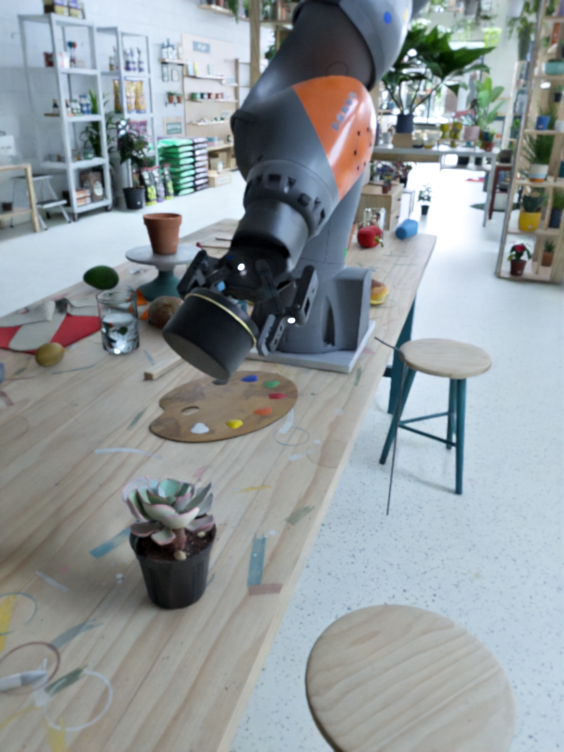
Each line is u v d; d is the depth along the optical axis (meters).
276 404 1.060
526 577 1.768
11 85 5.898
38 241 5.549
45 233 5.862
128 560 0.707
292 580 0.696
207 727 0.523
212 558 0.712
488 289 4.420
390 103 9.363
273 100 0.702
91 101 6.655
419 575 1.768
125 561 0.705
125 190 7.010
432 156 6.721
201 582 0.642
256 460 0.904
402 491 2.142
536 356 3.287
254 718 1.354
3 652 0.588
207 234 2.336
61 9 5.750
